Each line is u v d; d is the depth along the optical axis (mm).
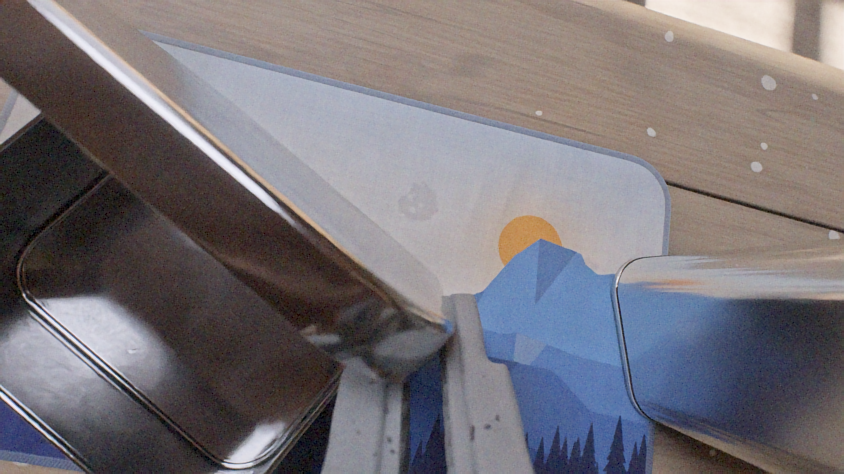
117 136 53
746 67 227
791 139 222
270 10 194
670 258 164
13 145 126
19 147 128
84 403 131
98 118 53
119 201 164
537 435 172
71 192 157
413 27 203
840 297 98
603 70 214
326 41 195
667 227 199
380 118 189
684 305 145
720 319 131
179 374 156
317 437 161
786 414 113
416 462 164
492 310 180
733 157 215
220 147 54
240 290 164
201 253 165
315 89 187
